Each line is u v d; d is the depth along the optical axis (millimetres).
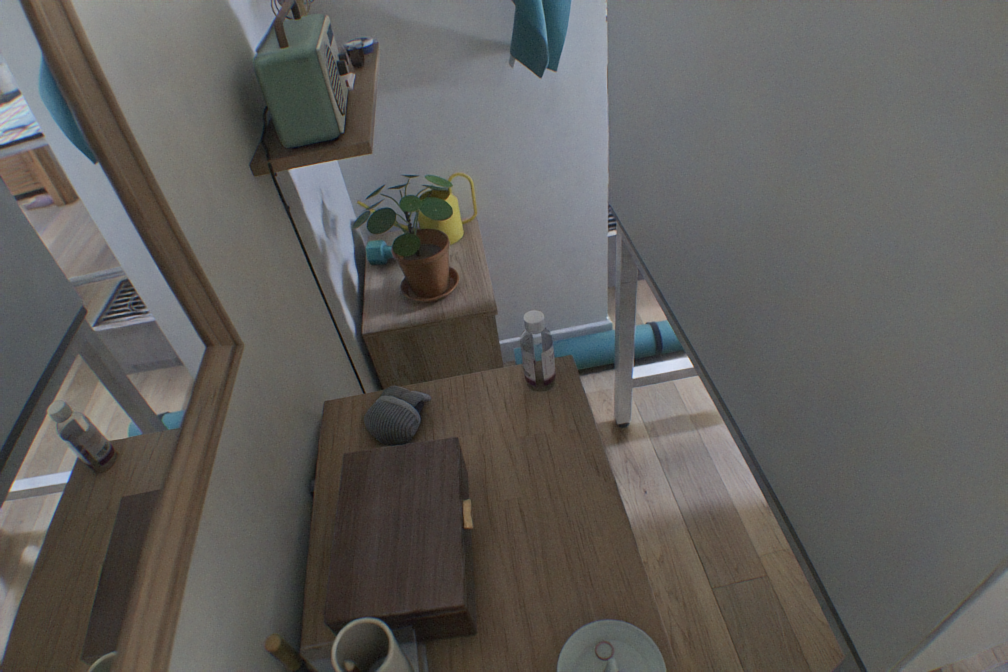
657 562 1529
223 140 793
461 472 757
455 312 1404
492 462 850
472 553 742
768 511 1595
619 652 635
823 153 529
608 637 645
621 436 1843
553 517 774
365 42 1231
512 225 1787
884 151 446
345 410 960
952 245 394
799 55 529
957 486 428
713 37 693
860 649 603
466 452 869
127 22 563
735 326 804
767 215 659
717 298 848
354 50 1153
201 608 525
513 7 1380
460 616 630
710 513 1613
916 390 462
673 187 938
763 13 572
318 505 829
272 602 680
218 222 735
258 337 803
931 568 471
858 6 432
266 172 890
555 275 1938
